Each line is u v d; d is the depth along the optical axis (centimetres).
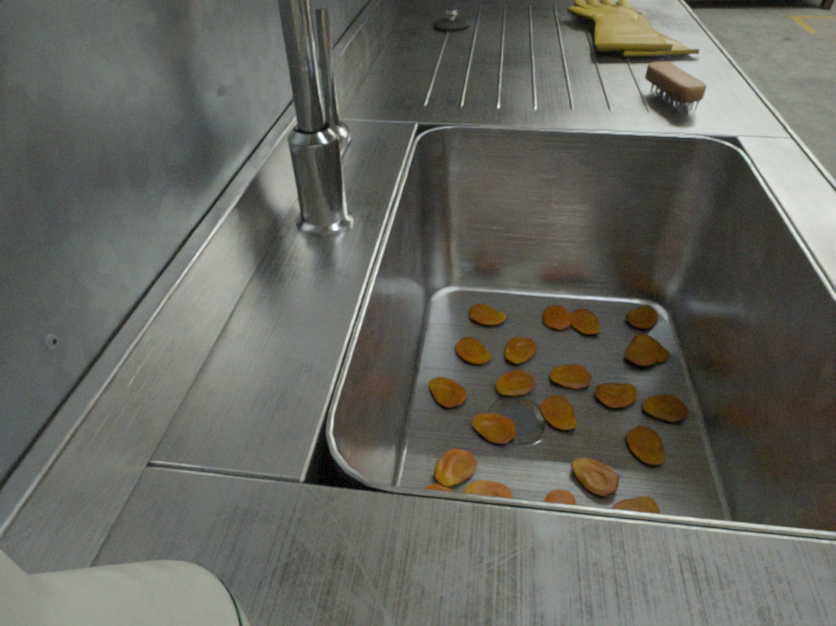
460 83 79.6
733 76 80.0
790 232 51.4
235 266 43.8
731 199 64.0
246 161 49.3
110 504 30.5
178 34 36.5
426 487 58.6
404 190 59.6
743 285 59.1
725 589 27.9
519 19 102.9
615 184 71.0
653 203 71.9
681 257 74.2
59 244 27.6
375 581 28.6
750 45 370.0
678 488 58.7
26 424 26.4
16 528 24.2
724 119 69.2
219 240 40.9
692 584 28.1
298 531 30.6
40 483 25.4
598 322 76.8
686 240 72.8
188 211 39.4
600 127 68.0
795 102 298.9
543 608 27.5
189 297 37.3
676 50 85.1
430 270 79.6
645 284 79.3
